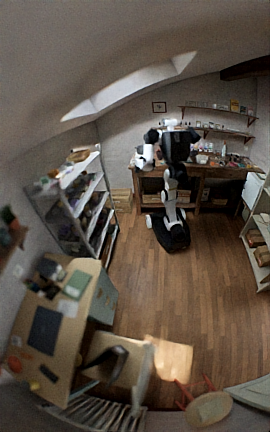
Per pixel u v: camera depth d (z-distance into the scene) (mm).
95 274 915
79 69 285
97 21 94
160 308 1298
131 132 2019
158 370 797
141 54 338
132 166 1817
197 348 901
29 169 897
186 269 1598
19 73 139
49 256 1056
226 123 1632
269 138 1244
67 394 294
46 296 725
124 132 2031
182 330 1080
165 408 433
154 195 2248
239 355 697
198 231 2001
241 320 981
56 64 195
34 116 427
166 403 485
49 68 195
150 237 2041
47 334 572
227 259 1579
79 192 1234
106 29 132
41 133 742
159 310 1284
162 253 1817
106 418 251
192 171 1754
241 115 1466
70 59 205
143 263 1743
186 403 443
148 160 1212
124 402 530
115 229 2044
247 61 527
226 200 2042
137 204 2258
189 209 2379
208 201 2233
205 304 1236
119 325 1200
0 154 477
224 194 2192
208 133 1817
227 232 1896
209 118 1654
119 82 1090
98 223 1687
